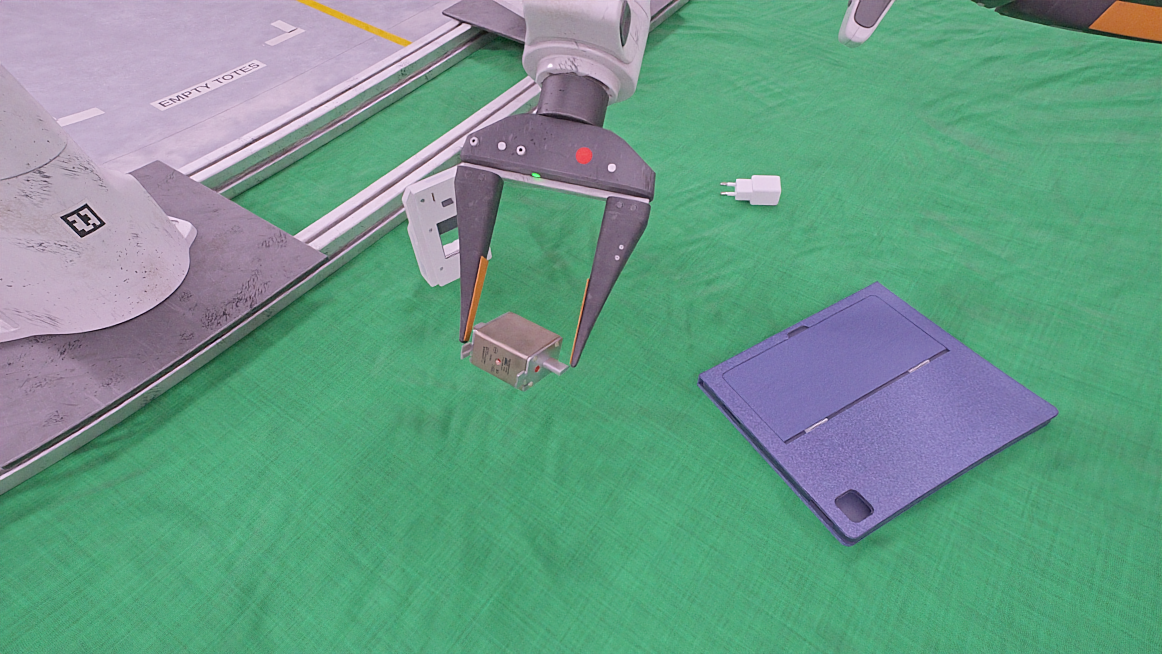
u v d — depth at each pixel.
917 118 0.906
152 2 3.222
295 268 0.693
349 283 0.742
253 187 0.862
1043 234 0.750
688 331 0.679
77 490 0.590
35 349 0.632
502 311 0.707
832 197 0.809
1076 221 0.760
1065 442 0.586
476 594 0.514
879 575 0.515
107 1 3.199
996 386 0.602
